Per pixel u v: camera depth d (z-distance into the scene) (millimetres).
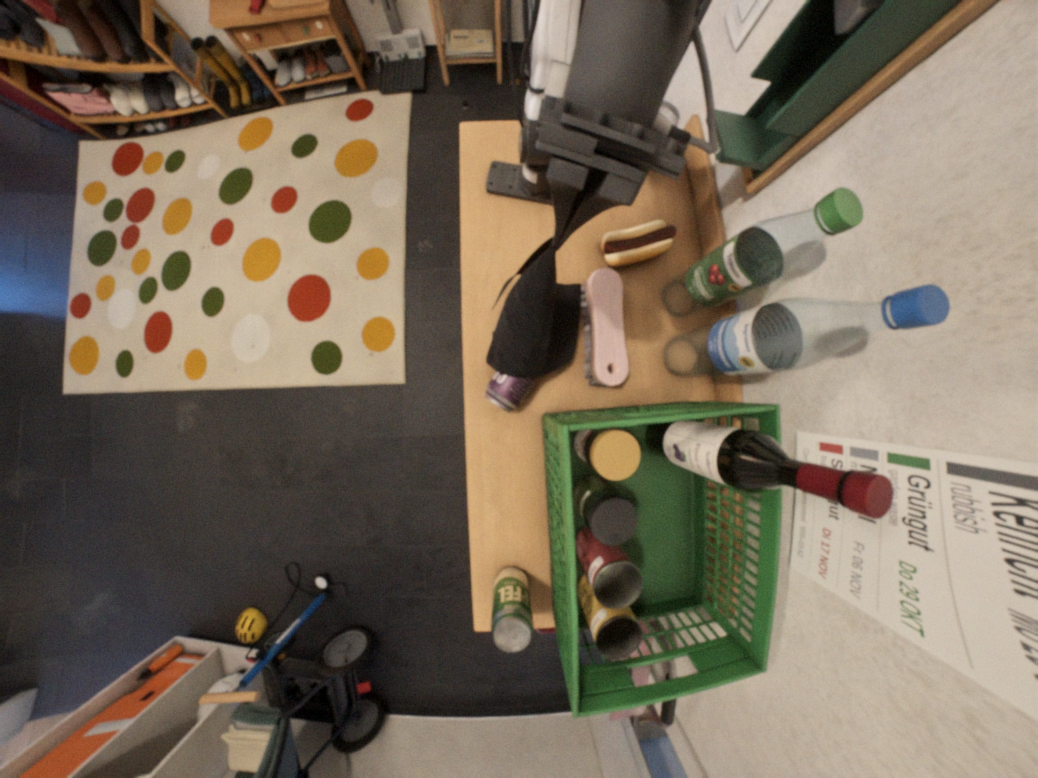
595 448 332
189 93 1253
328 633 1286
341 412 1334
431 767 974
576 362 448
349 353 1341
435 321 1356
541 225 457
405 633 1292
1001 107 150
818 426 280
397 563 1307
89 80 1253
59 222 1364
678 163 110
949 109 163
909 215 179
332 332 1344
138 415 1320
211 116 1399
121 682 998
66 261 1354
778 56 217
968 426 157
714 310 439
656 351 450
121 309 1339
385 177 1379
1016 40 150
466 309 450
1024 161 144
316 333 1343
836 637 231
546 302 284
